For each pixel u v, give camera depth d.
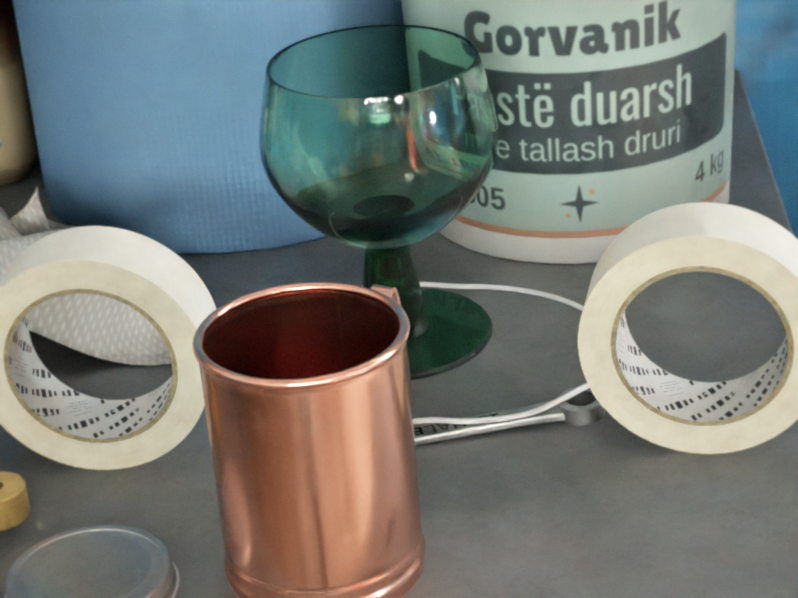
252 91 1.079
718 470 0.879
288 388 0.740
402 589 0.802
